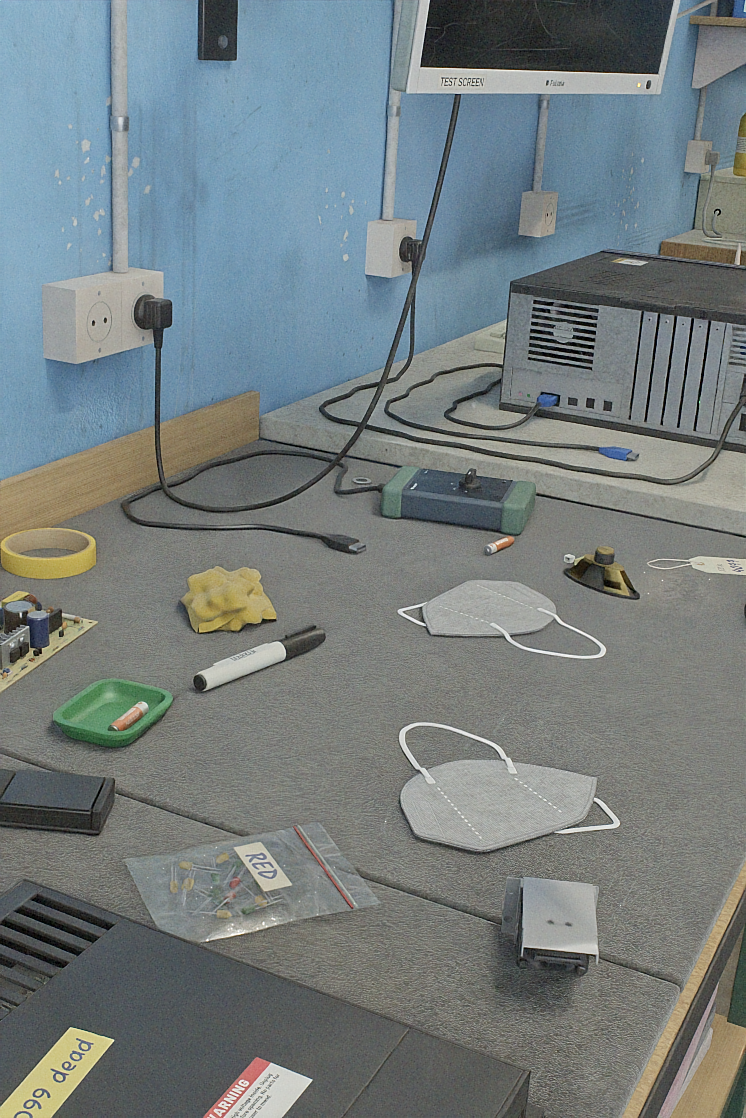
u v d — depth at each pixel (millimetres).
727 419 1735
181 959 664
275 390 1825
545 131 2446
